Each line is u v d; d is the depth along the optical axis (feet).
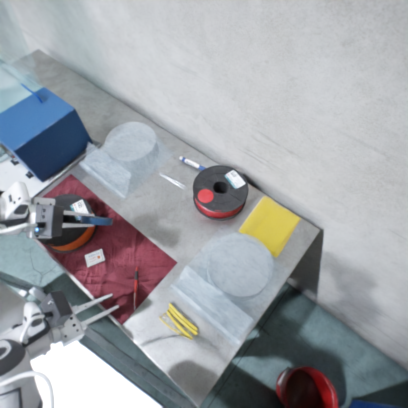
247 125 2.874
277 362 4.579
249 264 2.953
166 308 2.752
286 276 2.888
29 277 5.296
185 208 3.280
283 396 3.899
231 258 2.987
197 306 2.758
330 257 3.611
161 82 3.324
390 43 1.602
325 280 4.150
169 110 3.653
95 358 3.039
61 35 4.144
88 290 2.839
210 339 2.615
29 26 4.666
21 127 3.032
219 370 2.494
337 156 2.398
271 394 4.372
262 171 3.268
